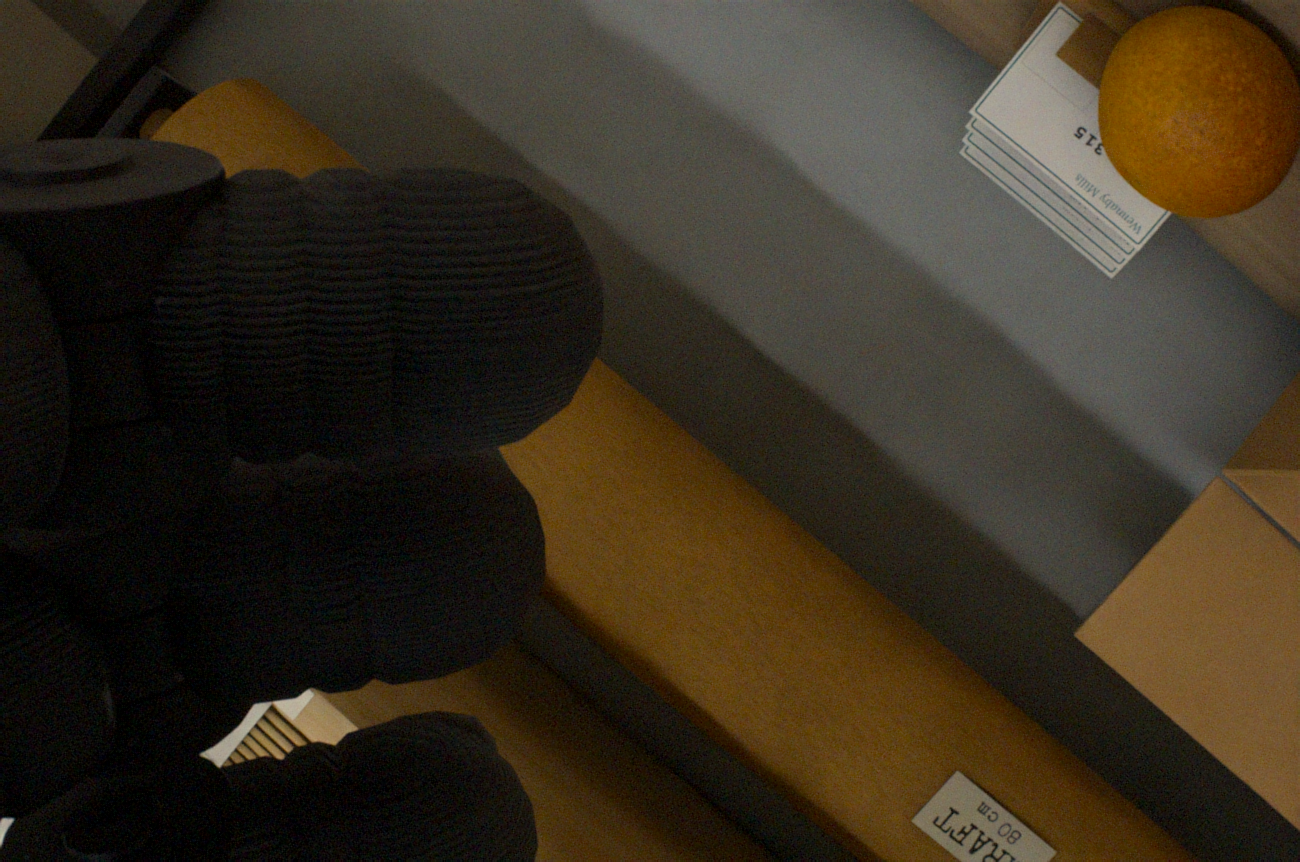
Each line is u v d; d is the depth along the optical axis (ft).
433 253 0.169
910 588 2.298
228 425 0.170
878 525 2.305
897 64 2.311
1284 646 1.816
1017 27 2.022
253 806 0.222
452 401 0.174
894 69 2.312
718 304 2.337
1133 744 2.255
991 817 1.752
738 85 2.339
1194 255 2.255
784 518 1.914
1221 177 1.434
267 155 1.894
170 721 0.209
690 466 1.869
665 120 2.351
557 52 2.372
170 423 0.166
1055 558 2.274
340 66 2.412
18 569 0.186
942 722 1.787
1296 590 1.803
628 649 1.865
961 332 2.295
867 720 1.775
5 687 0.178
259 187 0.169
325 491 0.211
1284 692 1.823
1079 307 2.275
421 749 0.234
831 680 1.782
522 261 0.173
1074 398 2.274
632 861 1.708
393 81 2.401
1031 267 2.284
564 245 0.180
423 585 0.210
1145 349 2.262
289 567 0.206
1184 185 1.466
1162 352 2.259
